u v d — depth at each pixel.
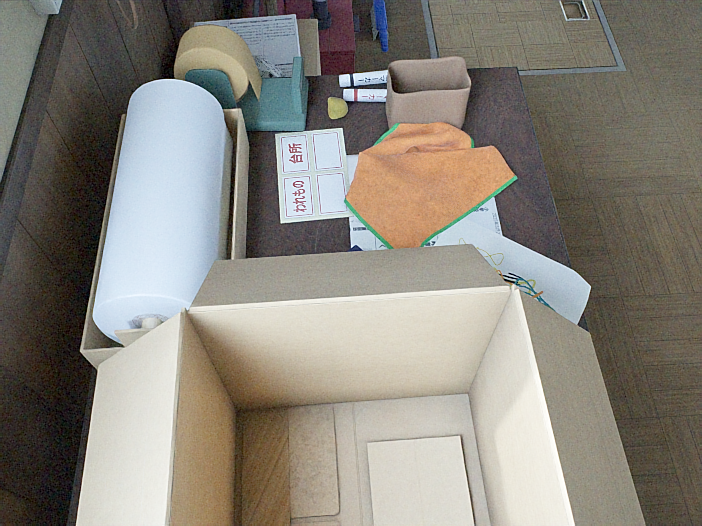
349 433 0.735
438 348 0.637
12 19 0.699
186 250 0.707
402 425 0.740
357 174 0.906
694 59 2.118
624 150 1.918
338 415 0.747
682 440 1.470
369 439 0.732
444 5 2.272
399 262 0.622
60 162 0.803
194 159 0.774
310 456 0.718
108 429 0.547
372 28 2.202
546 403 0.484
